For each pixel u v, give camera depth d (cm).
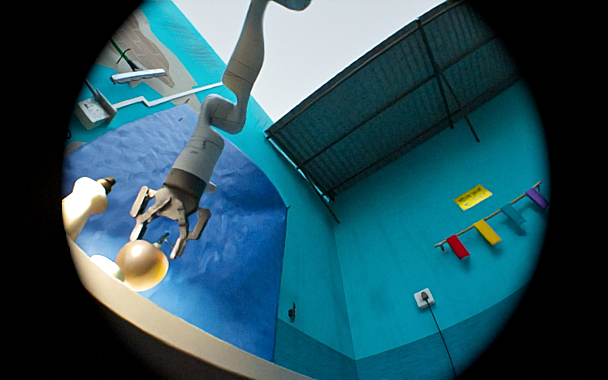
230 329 65.3
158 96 102.0
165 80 113.9
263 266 95.2
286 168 207.0
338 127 212.0
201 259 70.5
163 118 92.1
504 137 164.9
